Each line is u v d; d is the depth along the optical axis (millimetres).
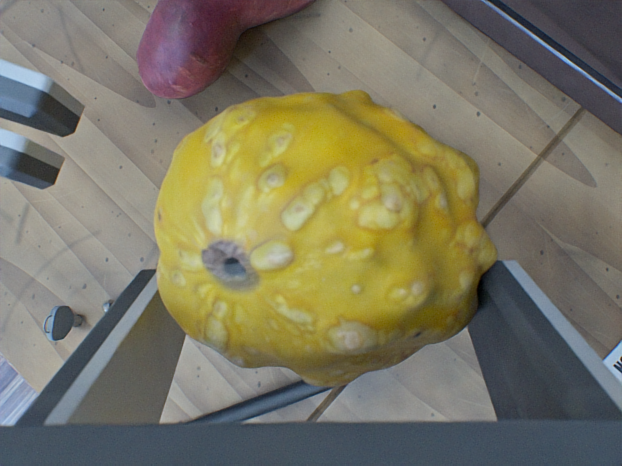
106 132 429
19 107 104
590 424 52
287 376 391
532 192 389
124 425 54
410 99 407
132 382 93
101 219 421
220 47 363
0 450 52
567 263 380
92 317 412
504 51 404
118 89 433
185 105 425
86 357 84
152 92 389
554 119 394
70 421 71
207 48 357
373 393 383
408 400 380
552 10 319
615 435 50
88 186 425
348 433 52
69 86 438
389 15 417
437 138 401
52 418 71
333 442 51
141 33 437
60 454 51
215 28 355
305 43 421
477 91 402
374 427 52
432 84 407
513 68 402
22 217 428
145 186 420
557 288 379
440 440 51
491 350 103
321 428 53
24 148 104
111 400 84
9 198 431
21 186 431
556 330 86
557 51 349
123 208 420
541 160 393
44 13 449
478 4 367
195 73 365
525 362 85
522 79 400
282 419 387
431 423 53
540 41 352
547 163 391
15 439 53
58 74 440
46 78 105
